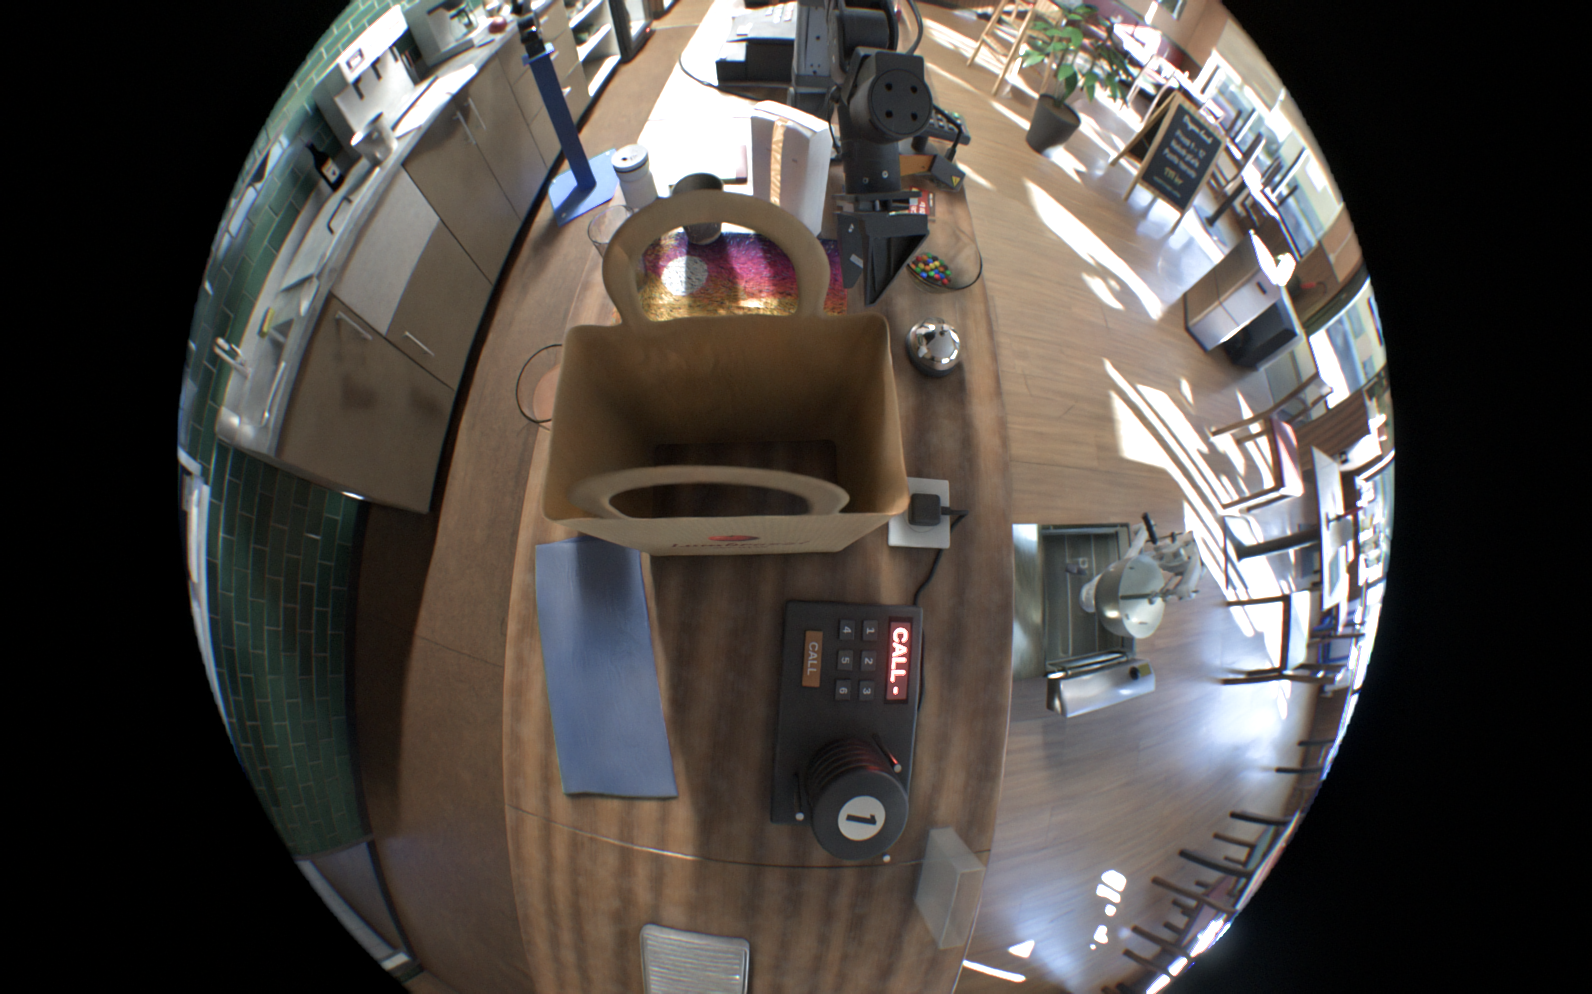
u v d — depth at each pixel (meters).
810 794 0.351
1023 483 1.498
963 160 2.002
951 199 0.674
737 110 0.730
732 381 0.381
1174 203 1.874
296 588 0.873
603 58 2.123
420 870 0.922
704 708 0.450
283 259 0.651
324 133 0.610
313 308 0.635
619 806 0.409
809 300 0.273
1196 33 1.579
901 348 0.580
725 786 0.425
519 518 1.400
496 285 1.660
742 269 0.605
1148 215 2.076
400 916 0.755
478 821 1.065
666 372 0.357
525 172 1.577
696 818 0.411
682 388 0.388
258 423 0.626
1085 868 1.058
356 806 0.886
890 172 0.353
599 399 0.348
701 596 0.484
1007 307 1.716
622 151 0.530
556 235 1.759
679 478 0.160
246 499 0.617
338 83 0.455
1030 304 1.731
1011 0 2.506
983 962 0.949
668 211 0.193
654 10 2.415
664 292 0.592
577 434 0.303
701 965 0.341
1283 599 0.969
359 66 0.496
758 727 0.446
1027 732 1.249
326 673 0.969
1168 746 1.193
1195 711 1.228
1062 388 1.619
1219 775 1.104
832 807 0.318
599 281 0.598
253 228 0.410
